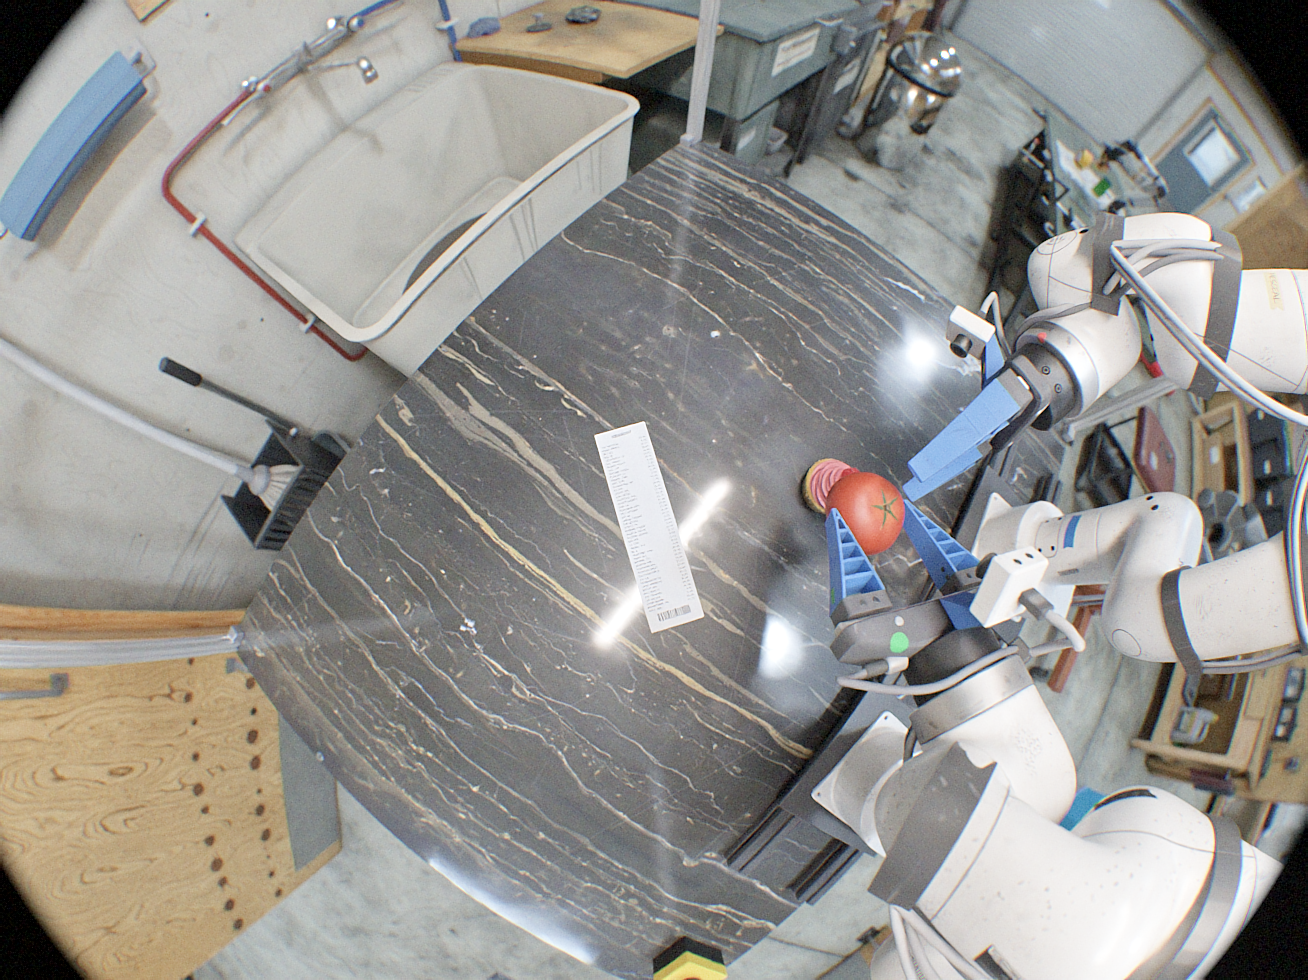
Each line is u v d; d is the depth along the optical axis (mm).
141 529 574
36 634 189
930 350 531
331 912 927
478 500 479
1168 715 909
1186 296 98
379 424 495
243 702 719
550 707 436
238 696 705
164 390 524
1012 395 191
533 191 517
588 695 440
